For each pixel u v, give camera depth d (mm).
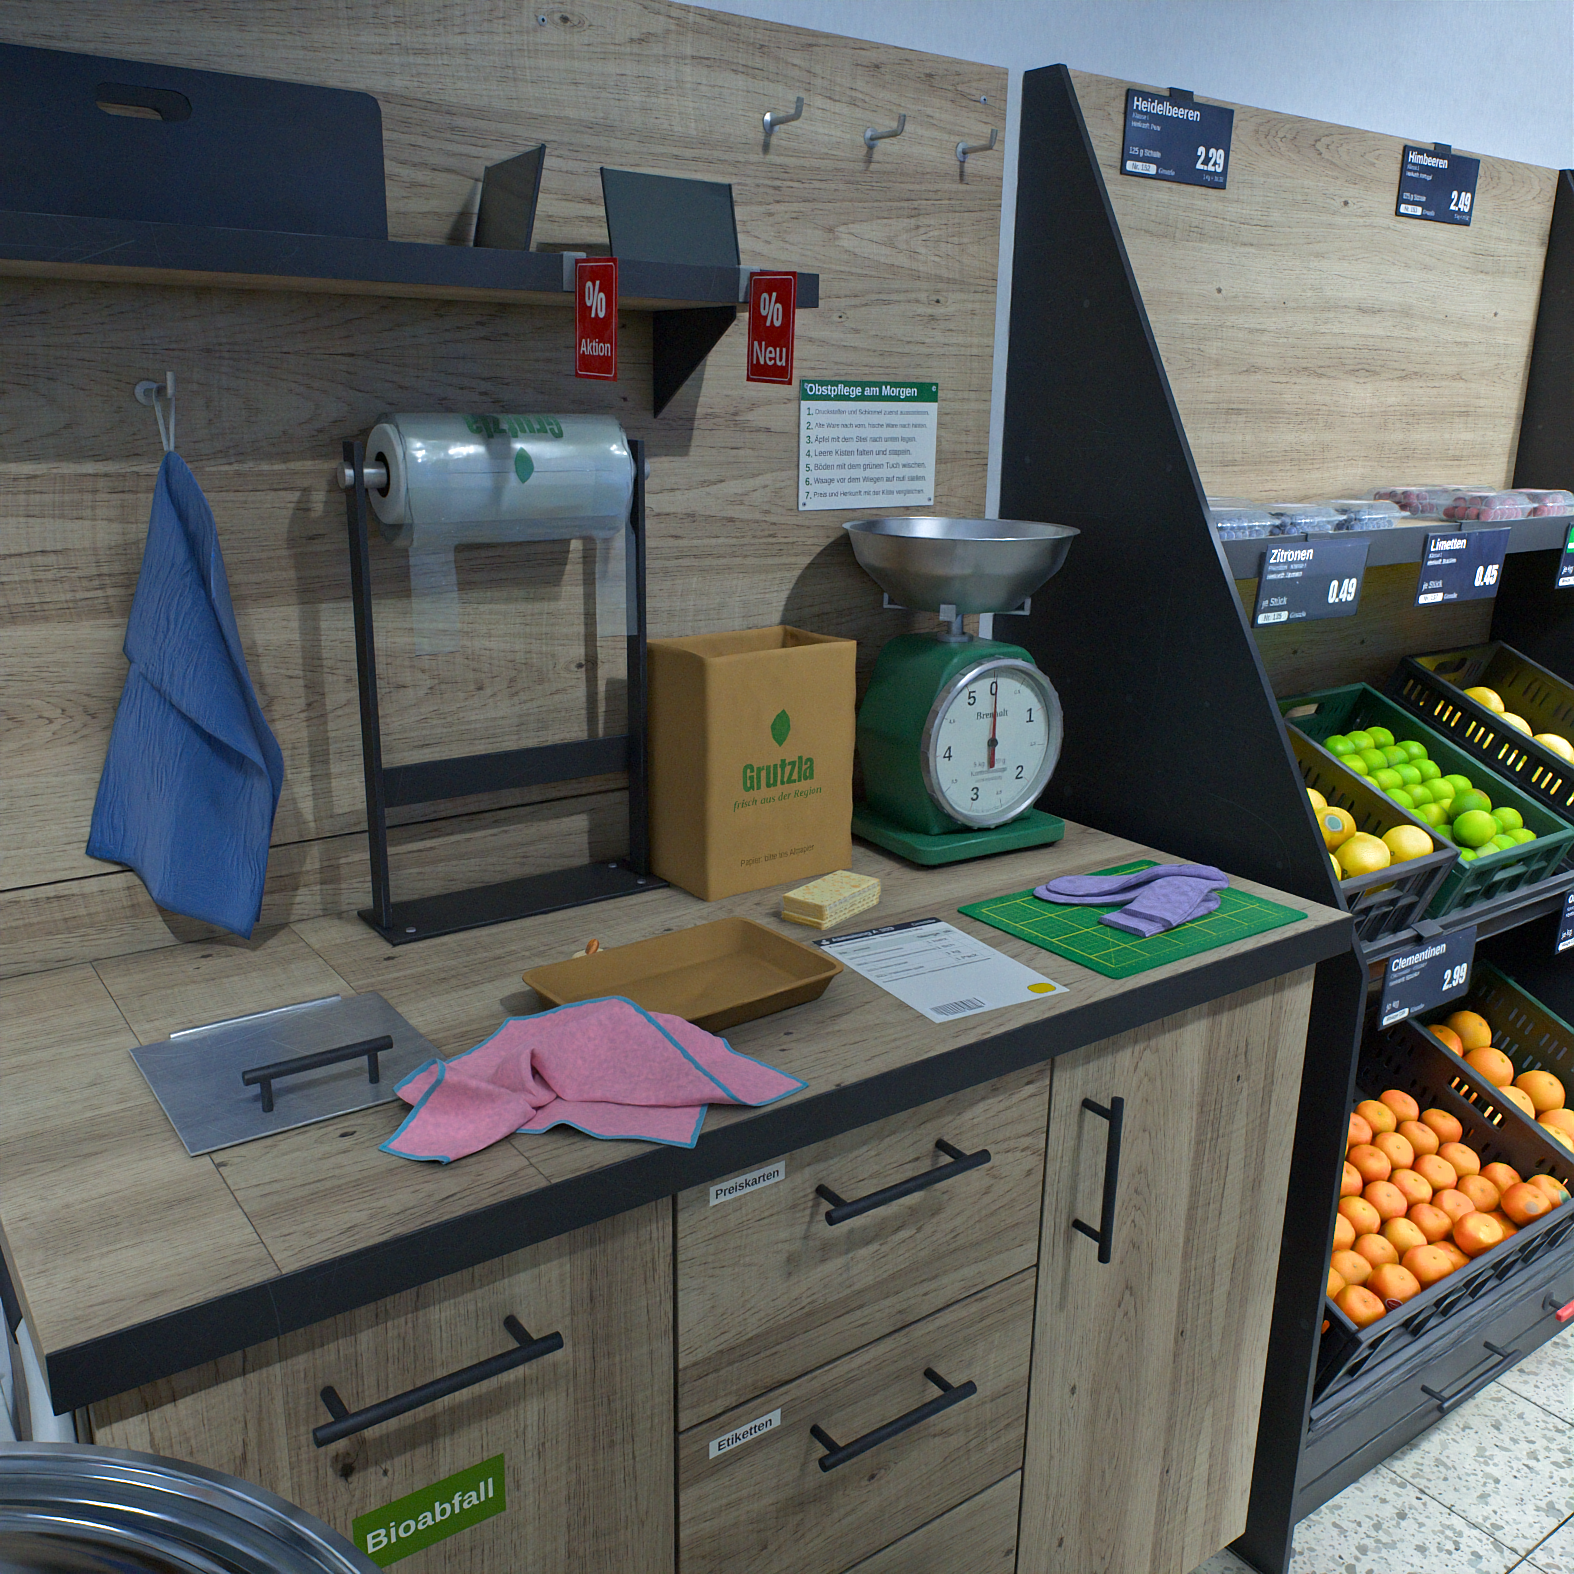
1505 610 2571
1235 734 1620
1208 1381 1566
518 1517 1031
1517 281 2390
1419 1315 1764
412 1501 971
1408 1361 1843
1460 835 1934
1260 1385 1638
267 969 1296
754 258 1551
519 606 1481
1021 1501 1408
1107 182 1791
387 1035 1080
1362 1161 2016
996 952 1362
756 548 1639
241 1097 1054
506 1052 1139
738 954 1342
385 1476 954
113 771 1270
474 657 1464
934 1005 1241
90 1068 1104
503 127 1358
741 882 1514
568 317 1440
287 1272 855
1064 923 1435
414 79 1300
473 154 1347
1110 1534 1518
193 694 1222
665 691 1500
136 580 1257
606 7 1390
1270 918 1459
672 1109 1052
